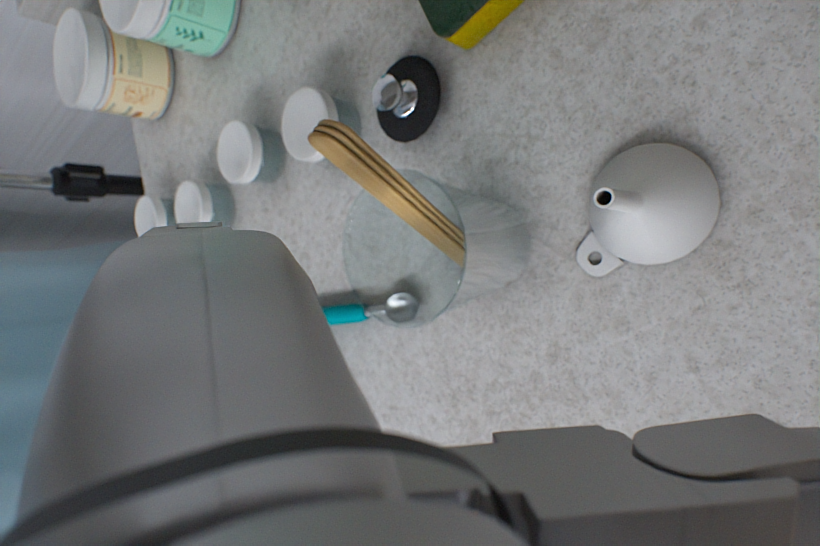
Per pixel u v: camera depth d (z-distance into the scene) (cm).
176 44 44.9
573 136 27.3
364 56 36.4
